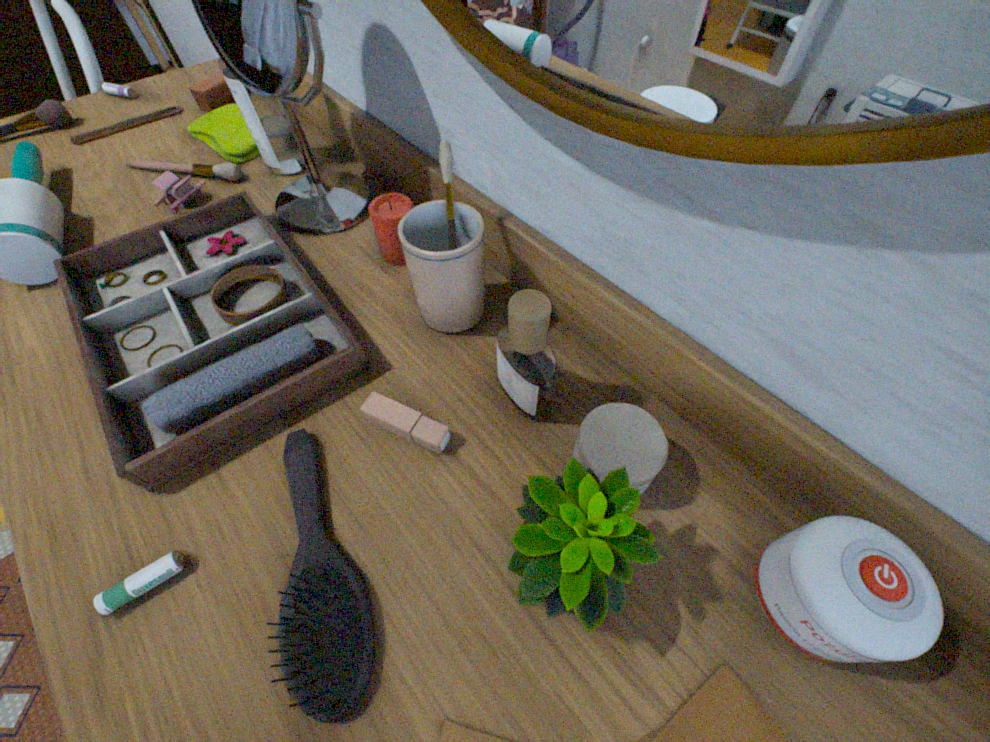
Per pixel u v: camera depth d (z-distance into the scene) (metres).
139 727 0.255
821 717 0.259
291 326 0.382
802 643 0.249
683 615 0.288
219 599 0.292
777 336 0.278
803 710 0.261
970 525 0.252
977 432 0.223
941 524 0.253
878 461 0.274
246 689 0.265
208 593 0.294
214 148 0.589
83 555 0.307
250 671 0.270
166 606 0.290
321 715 0.249
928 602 0.218
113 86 0.668
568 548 0.225
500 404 0.377
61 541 0.312
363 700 0.262
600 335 0.390
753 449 0.326
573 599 0.211
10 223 0.419
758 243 0.253
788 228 0.236
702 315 0.314
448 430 0.344
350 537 0.315
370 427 0.364
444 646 0.278
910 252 0.202
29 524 0.319
